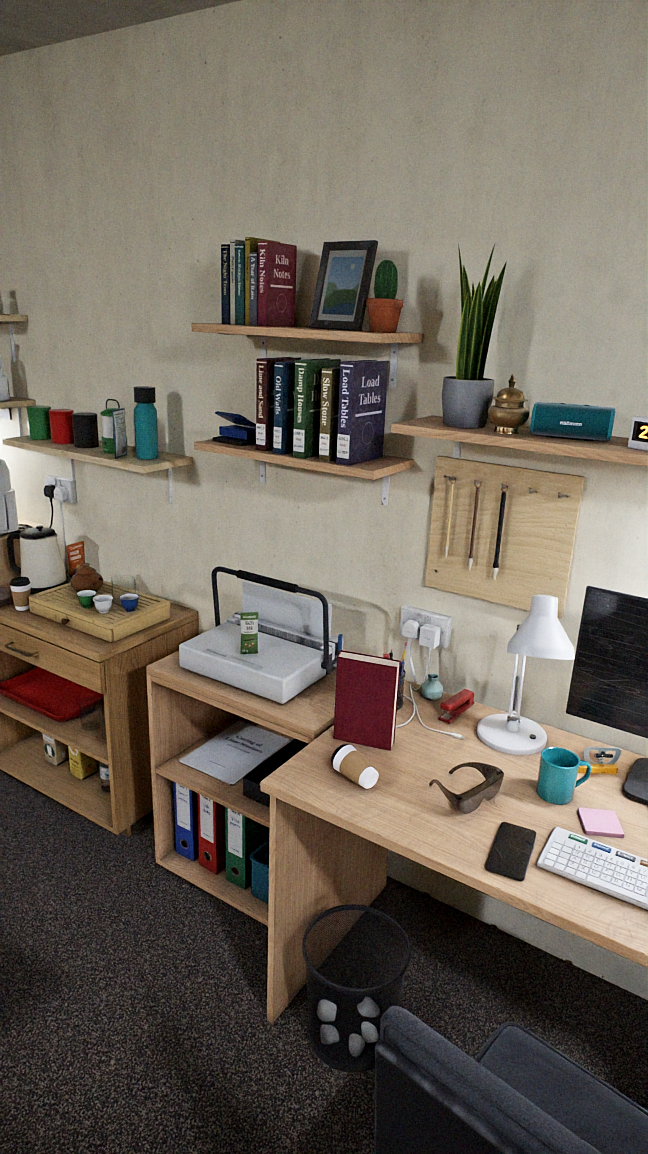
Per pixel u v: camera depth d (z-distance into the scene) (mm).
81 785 2712
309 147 1914
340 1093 1737
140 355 2432
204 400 2332
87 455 2377
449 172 1737
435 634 2020
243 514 2367
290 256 1958
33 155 2461
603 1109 1254
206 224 2153
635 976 2009
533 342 1733
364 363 1819
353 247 1813
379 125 1799
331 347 2032
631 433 1519
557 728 1959
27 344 2729
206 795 2144
